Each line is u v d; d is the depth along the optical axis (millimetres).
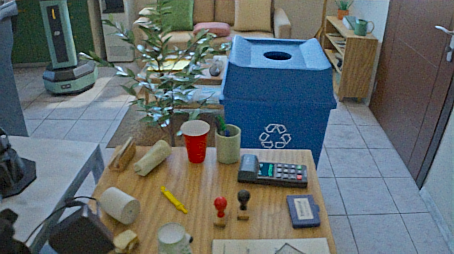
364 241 1639
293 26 3873
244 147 1584
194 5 3375
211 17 3450
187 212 808
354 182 2040
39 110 2799
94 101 2942
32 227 798
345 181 2049
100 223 532
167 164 968
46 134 2463
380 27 2614
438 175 1764
